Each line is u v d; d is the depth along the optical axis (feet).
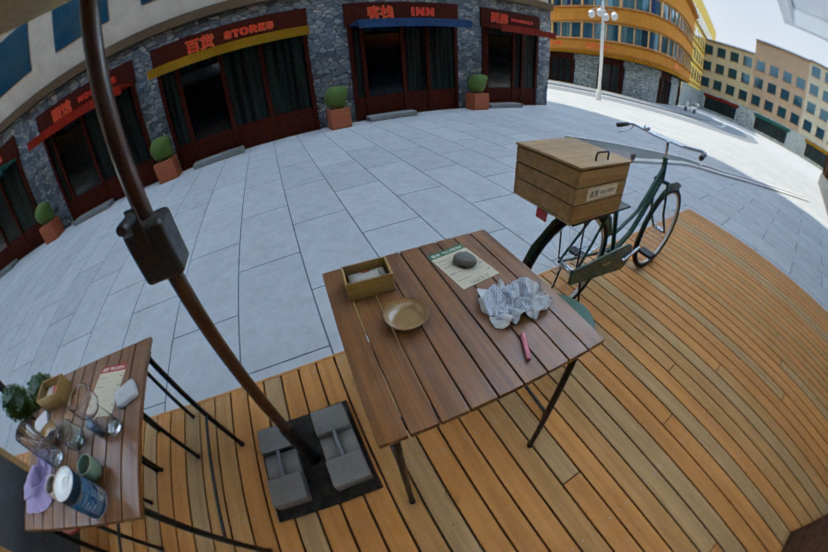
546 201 3.601
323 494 3.391
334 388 4.727
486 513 3.182
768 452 2.679
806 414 2.779
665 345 4.845
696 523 2.392
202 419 4.177
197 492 3.217
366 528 3.091
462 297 2.737
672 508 2.692
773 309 5.059
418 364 2.220
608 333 5.262
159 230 1.375
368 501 3.370
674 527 2.475
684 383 4.161
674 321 5.264
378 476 3.638
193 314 1.856
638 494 2.997
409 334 2.443
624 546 2.506
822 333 4.014
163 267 1.492
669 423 3.687
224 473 3.517
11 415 1.690
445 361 2.228
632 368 4.582
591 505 3.044
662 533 2.473
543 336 2.343
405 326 2.476
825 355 3.502
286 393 4.648
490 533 2.976
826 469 1.724
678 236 7.786
